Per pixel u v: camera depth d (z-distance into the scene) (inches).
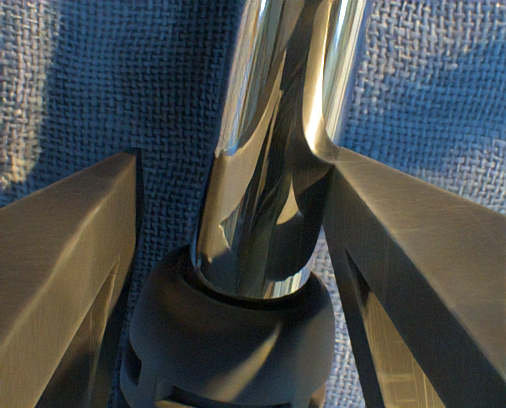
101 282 4.71
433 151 5.89
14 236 4.19
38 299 3.63
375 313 4.90
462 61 5.70
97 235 4.58
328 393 6.44
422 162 5.91
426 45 5.68
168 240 6.11
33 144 5.92
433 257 3.91
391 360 4.72
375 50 5.69
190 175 5.97
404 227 4.25
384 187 4.80
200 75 5.76
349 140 5.87
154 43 5.71
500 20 5.62
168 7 5.64
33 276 3.79
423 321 3.79
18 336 3.40
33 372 3.61
